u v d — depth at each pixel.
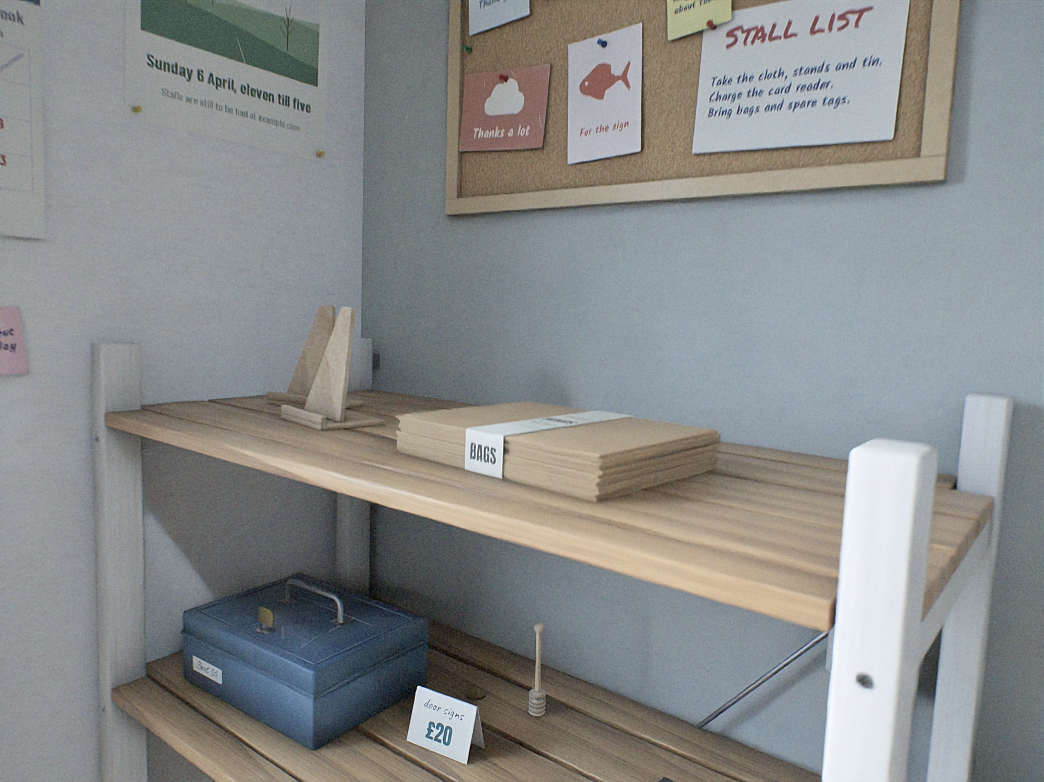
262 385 1.110
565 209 0.980
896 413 0.751
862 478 0.367
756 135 0.807
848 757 0.380
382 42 1.171
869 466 0.365
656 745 0.850
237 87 1.033
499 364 1.066
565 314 0.991
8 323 0.846
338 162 1.178
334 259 1.190
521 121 1.001
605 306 0.952
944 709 0.681
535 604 1.053
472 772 0.781
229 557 1.094
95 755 0.970
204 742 0.815
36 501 0.888
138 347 0.908
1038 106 0.665
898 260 0.741
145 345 0.970
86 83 0.887
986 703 0.719
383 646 0.879
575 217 0.971
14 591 0.879
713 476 0.661
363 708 0.861
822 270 0.786
